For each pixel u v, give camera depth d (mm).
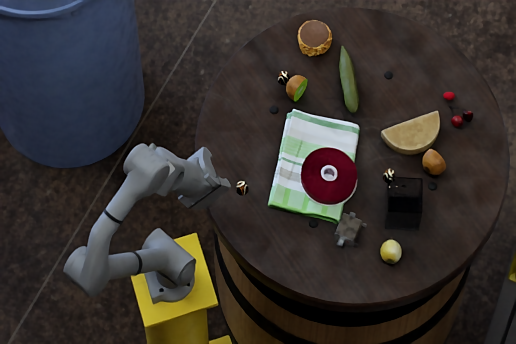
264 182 3258
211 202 3053
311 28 3408
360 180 3260
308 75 3385
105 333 4101
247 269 3187
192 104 4440
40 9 3681
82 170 4337
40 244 4227
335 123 3293
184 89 4464
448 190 3248
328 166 3230
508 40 4543
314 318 3335
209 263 4198
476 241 3190
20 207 4282
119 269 2921
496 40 4543
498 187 3251
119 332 4102
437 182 3257
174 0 4614
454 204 3232
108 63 4005
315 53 3394
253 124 3326
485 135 3311
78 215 4270
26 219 4264
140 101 4371
